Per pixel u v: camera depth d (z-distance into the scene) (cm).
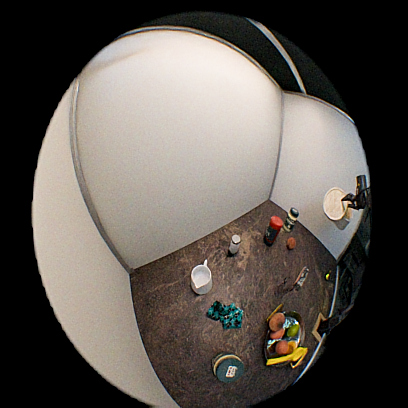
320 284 29.1
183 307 38.7
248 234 70.2
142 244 47.5
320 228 52.8
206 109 34.2
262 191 88.9
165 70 18.3
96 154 20.6
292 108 44.7
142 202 39.1
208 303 40.2
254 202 88.6
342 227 19.8
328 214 29.7
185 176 44.6
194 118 34.2
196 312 37.2
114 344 9.5
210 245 65.2
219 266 54.4
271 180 91.1
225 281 47.9
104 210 30.3
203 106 33.0
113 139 22.5
